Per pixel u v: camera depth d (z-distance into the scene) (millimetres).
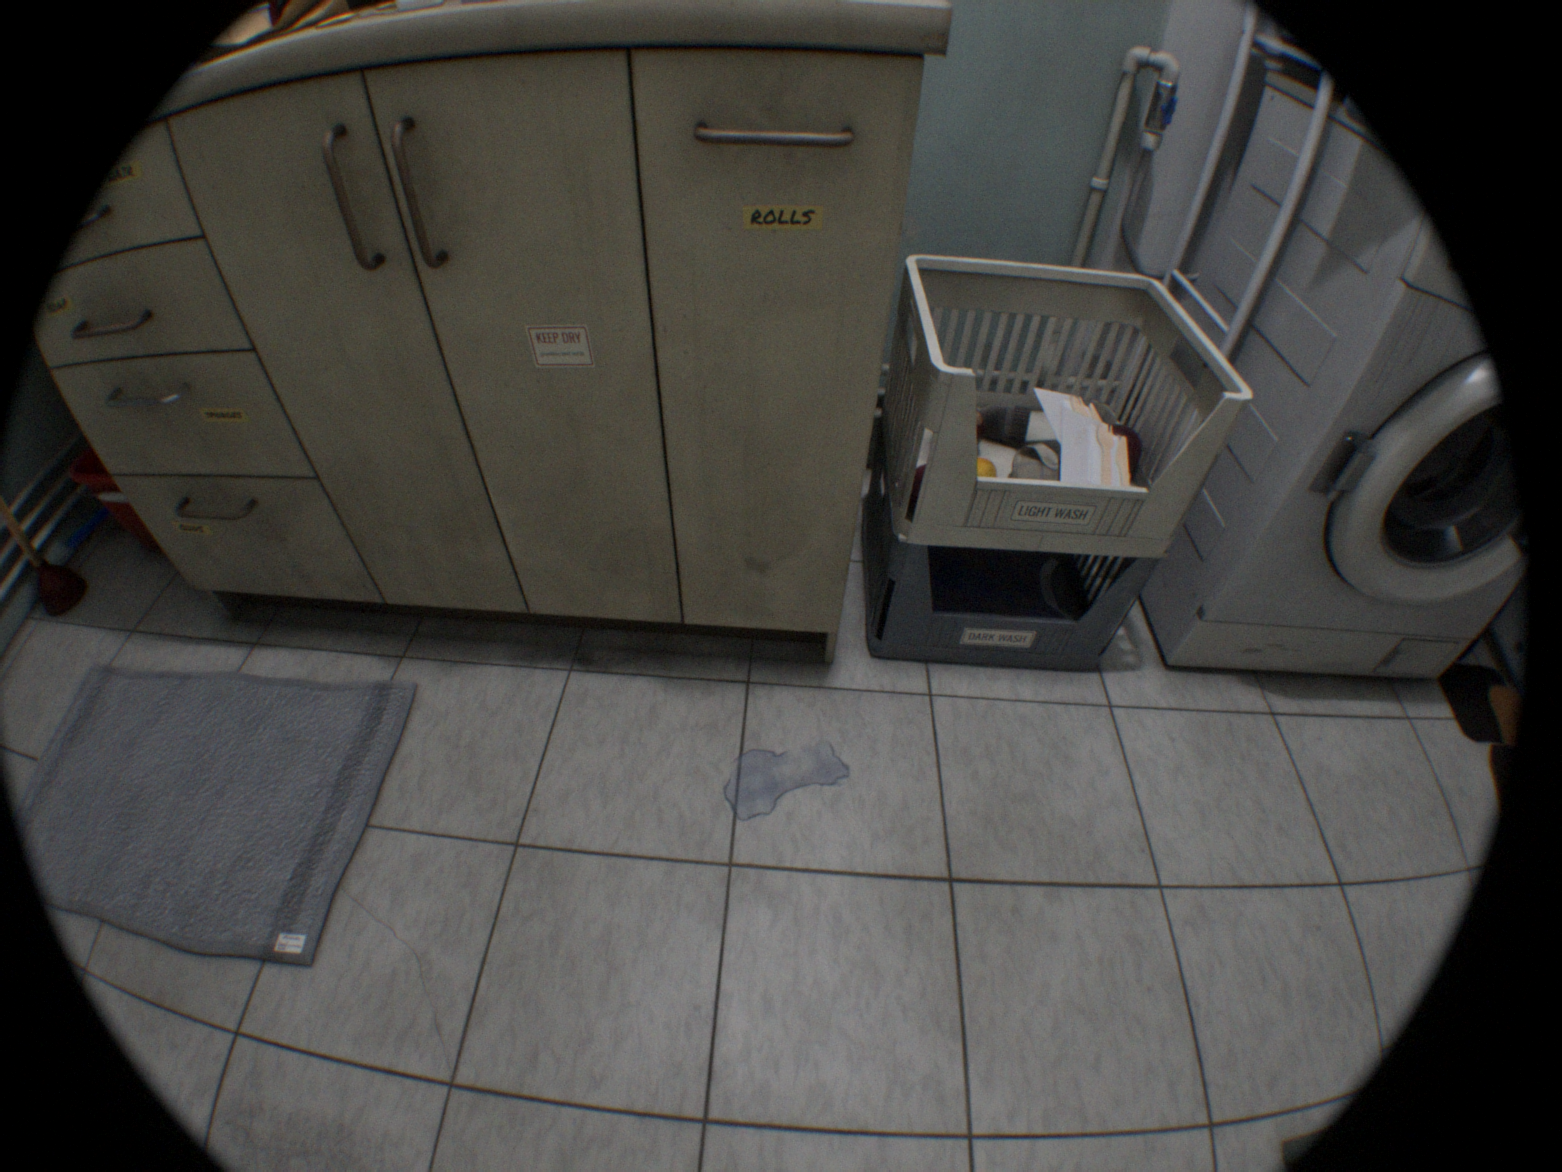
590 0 476
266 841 900
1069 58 913
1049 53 912
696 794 978
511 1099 714
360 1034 749
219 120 549
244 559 1028
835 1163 679
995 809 966
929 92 974
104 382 782
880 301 665
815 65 517
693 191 600
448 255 656
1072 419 983
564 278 670
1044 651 1098
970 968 820
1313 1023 747
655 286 670
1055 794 982
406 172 564
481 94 544
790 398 754
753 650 1157
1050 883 895
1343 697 1095
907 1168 675
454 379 765
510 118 559
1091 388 1127
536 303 691
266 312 708
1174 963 815
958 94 971
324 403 798
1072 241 1118
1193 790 982
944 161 1047
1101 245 1117
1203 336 846
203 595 1227
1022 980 809
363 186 605
